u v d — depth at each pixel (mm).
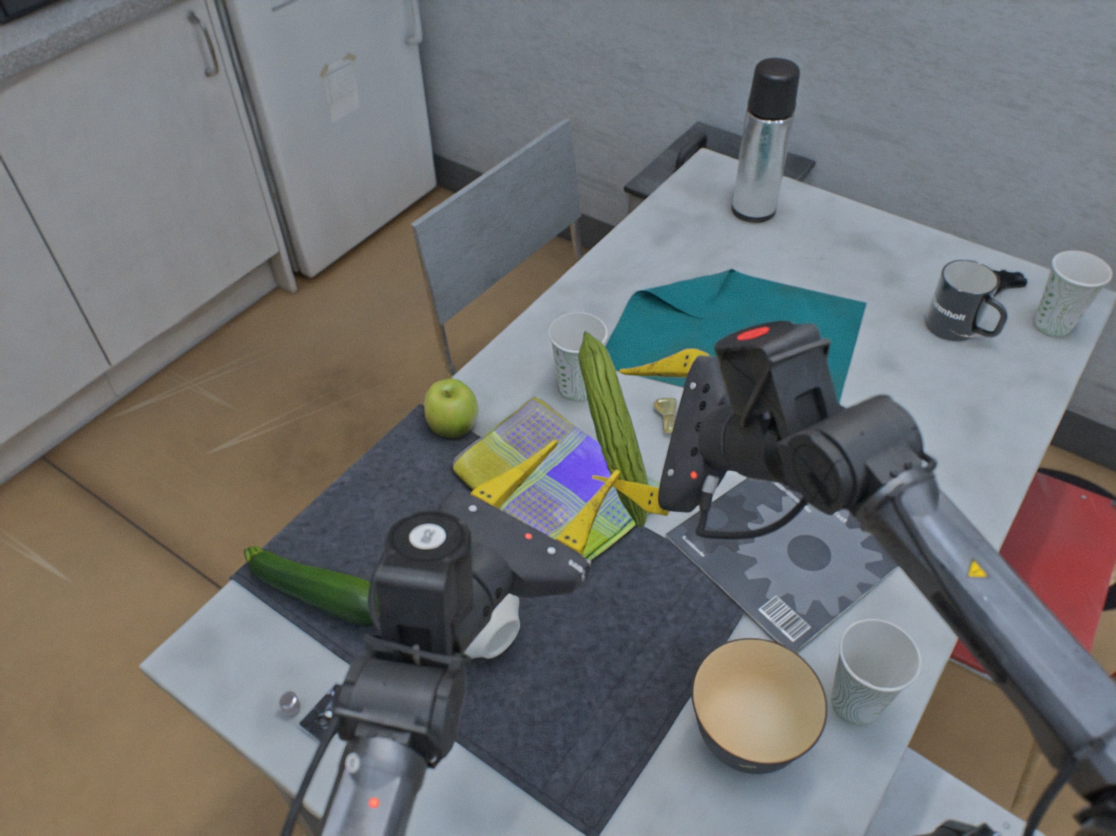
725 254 1531
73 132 1884
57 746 1751
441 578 598
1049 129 1766
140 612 1941
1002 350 1371
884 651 977
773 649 968
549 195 1735
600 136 2434
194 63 2045
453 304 1636
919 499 574
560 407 1307
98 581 1993
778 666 976
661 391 1325
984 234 1976
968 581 551
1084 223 1838
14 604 1958
